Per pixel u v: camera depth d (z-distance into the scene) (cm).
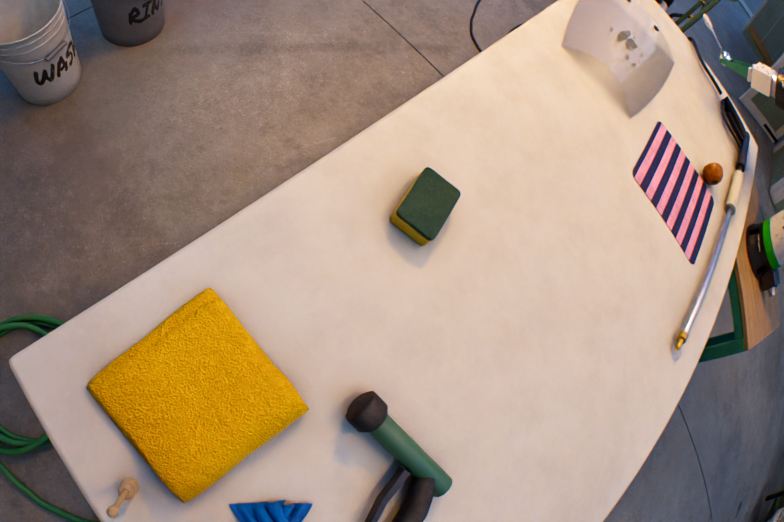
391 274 55.8
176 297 55.3
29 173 144.4
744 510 70.3
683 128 65.0
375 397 46.4
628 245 56.0
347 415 47.4
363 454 47.7
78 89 156.5
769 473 71.0
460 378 50.5
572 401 48.1
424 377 50.8
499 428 47.7
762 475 74.2
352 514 45.0
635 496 95.8
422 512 41.9
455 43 164.4
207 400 48.6
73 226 137.4
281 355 52.4
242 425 45.5
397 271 55.9
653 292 52.8
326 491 46.2
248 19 167.8
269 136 148.0
